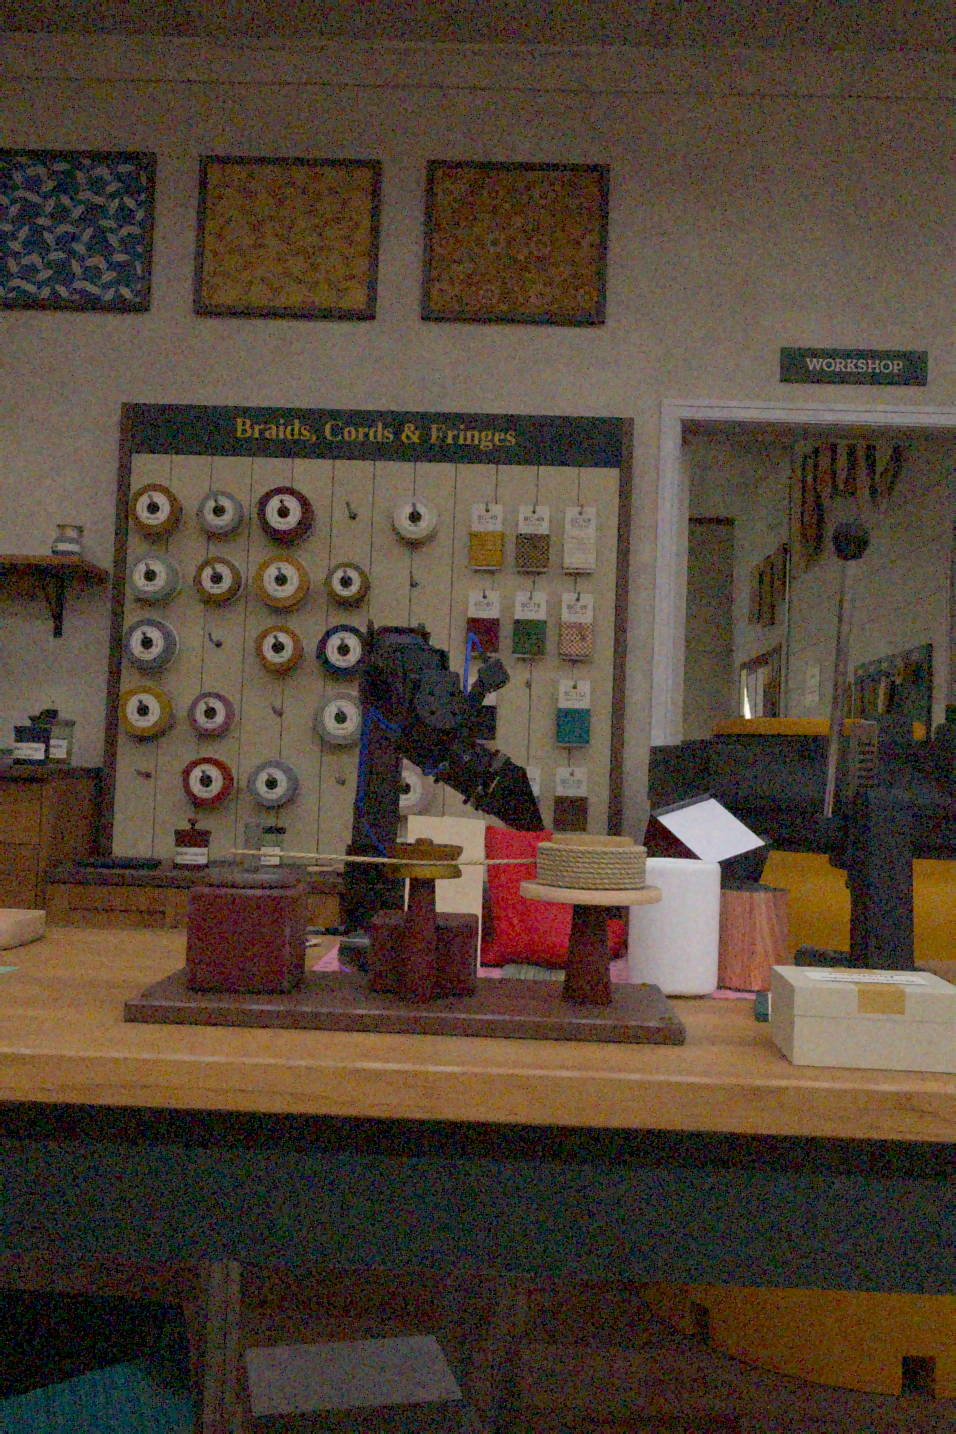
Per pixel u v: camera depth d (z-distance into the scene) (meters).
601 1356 2.422
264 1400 1.711
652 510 3.276
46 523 3.313
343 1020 1.017
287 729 3.209
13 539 3.313
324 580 3.224
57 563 3.071
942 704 4.420
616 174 3.318
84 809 3.143
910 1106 0.900
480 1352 2.420
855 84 3.291
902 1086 0.904
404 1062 0.918
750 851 1.328
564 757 3.189
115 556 3.232
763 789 2.473
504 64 3.299
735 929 1.272
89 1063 0.915
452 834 1.393
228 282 3.311
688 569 9.032
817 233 3.298
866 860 1.285
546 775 3.188
